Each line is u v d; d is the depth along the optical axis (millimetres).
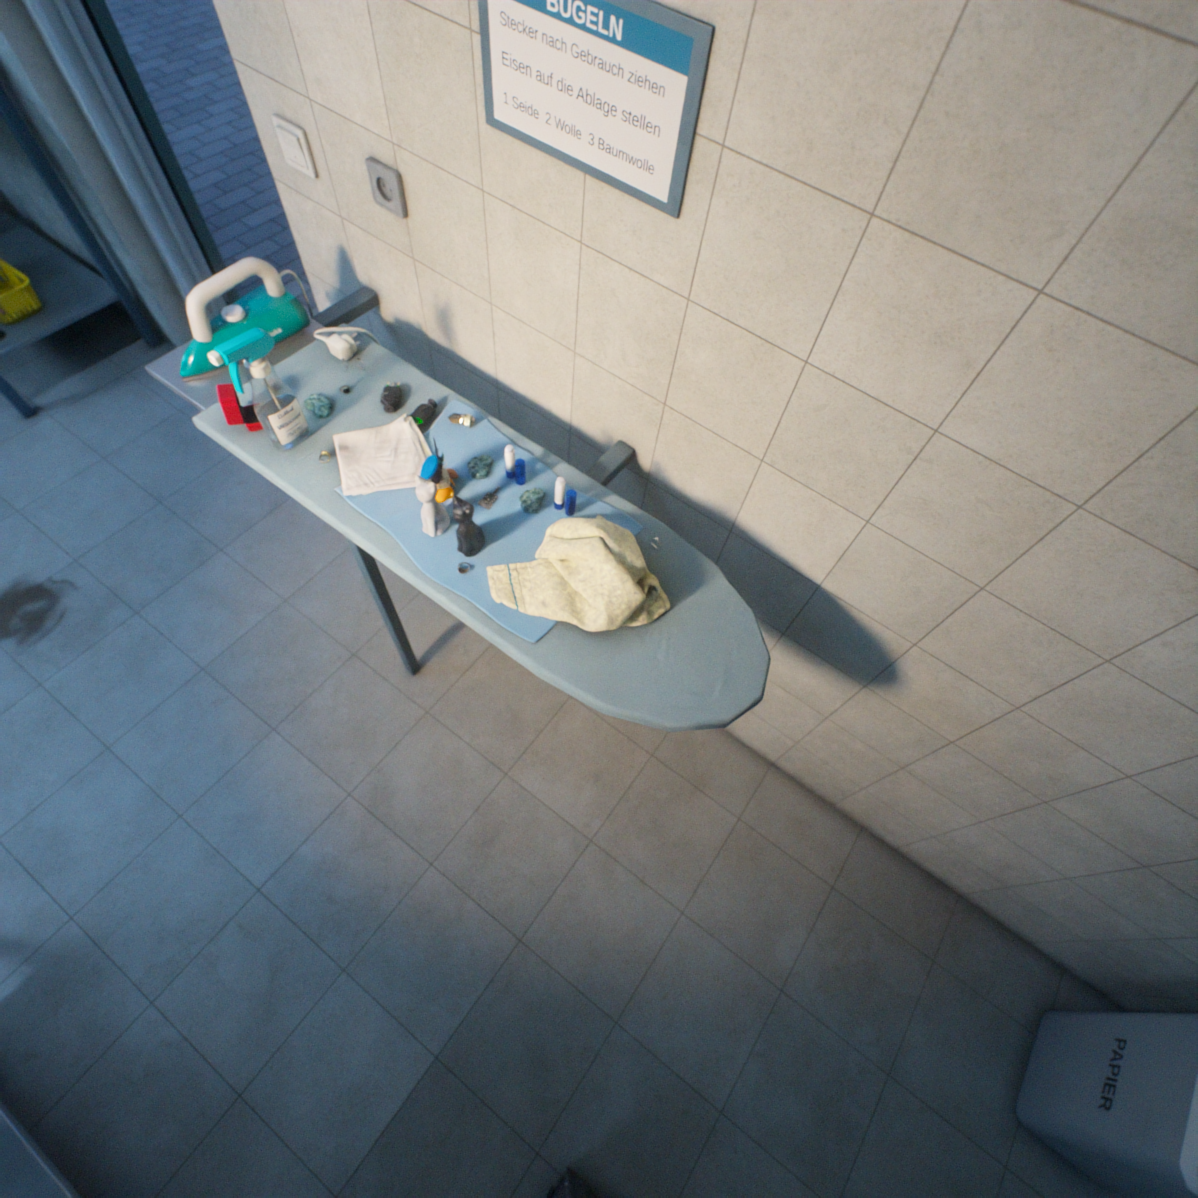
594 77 778
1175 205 560
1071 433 742
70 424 2211
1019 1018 1589
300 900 1572
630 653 976
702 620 1016
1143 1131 1179
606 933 1597
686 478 1203
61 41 1624
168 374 1178
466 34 845
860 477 964
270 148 1257
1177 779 1003
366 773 1733
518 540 1057
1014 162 605
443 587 1002
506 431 1172
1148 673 902
